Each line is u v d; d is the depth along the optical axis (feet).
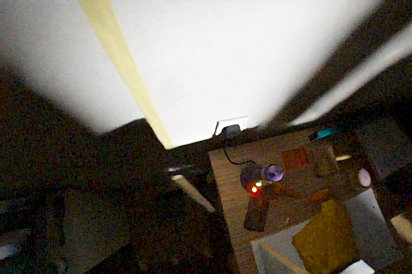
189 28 0.491
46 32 0.349
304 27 0.563
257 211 1.663
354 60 0.845
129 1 0.358
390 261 1.457
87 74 0.542
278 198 1.755
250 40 0.594
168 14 0.427
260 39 0.597
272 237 1.551
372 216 1.635
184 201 3.983
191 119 1.151
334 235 1.467
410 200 1.780
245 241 1.582
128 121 0.955
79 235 1.980
